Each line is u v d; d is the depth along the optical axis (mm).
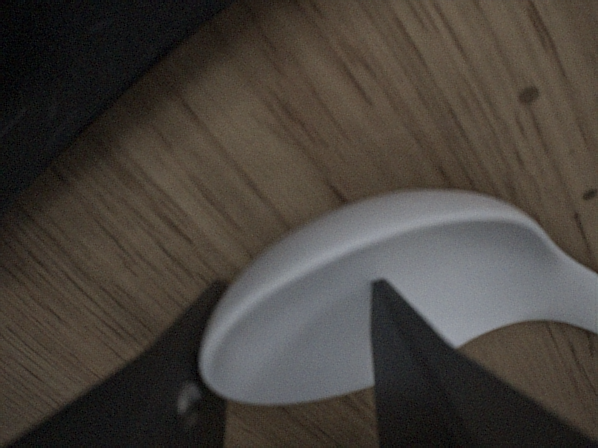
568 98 85
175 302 122
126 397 50
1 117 75
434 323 103
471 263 101
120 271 117
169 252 113
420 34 81
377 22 81
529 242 92
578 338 122
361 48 84
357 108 90
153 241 111
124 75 71
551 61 82
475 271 103
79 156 99
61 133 77
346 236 58
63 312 128
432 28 81
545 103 87
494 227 87
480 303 106
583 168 94
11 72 70
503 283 105
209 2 64
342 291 87
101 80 71
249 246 110
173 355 60
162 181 102
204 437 67
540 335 122
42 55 69
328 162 97
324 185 100
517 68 83
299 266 56
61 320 130
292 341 82
